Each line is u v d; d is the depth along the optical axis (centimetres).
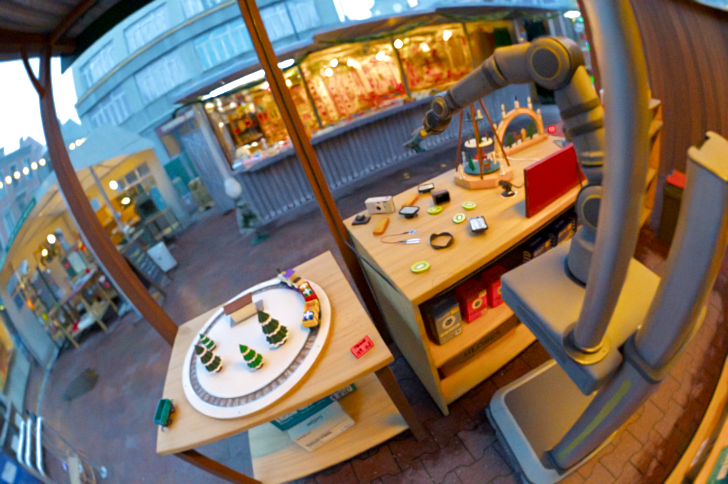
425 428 110.0
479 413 107.3
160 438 56.5
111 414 148.8
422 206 108.8
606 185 22.1
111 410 153.3
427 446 102.1
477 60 484.9
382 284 99.2
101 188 283.6
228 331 92.0
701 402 38.4
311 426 90.6
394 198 123.8
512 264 116.8
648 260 129.9
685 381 58.9
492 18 292.3
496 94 477.8
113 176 489.9
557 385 83.7
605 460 60.9
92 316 280.6
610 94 16.9
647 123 15.5
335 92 583.8
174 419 62.9
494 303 99.3
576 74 30.9
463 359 114.6
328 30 234.3
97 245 75.4
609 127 18.8
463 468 88.1
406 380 135.8
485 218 87.6
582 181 85.7
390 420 99.4
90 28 58.3
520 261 116.5
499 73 42.6
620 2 10.1
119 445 118.6
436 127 67.5
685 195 16.7
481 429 100.5
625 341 32.0
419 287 71.0
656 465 36.8
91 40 63.1
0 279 134.7
